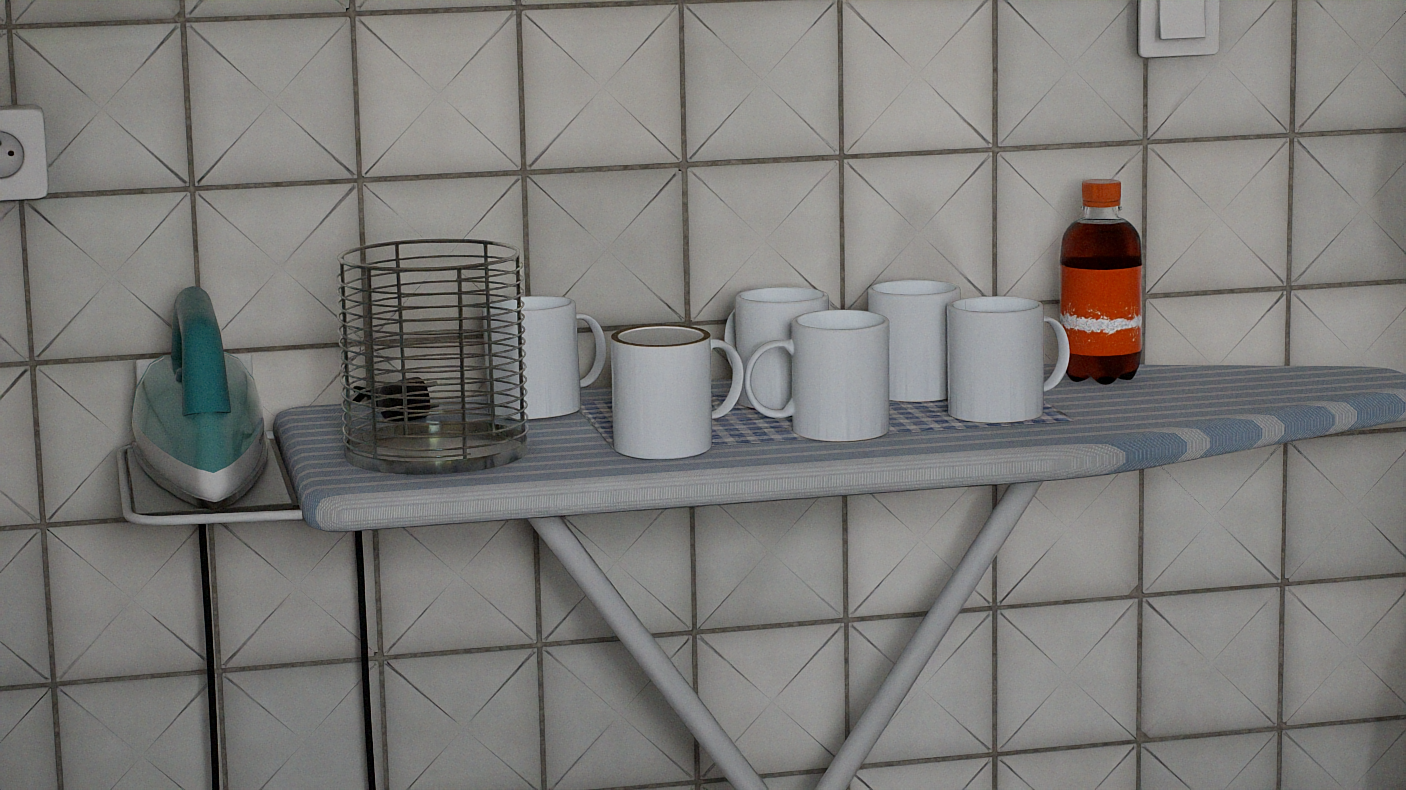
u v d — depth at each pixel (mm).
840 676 2942
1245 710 3044
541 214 2788
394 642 2838
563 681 2882
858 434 2503
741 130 2812
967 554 2698
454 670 2856
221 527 2782
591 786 2909
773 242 2840
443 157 2757
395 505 2365
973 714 2981
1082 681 2998
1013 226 2888
